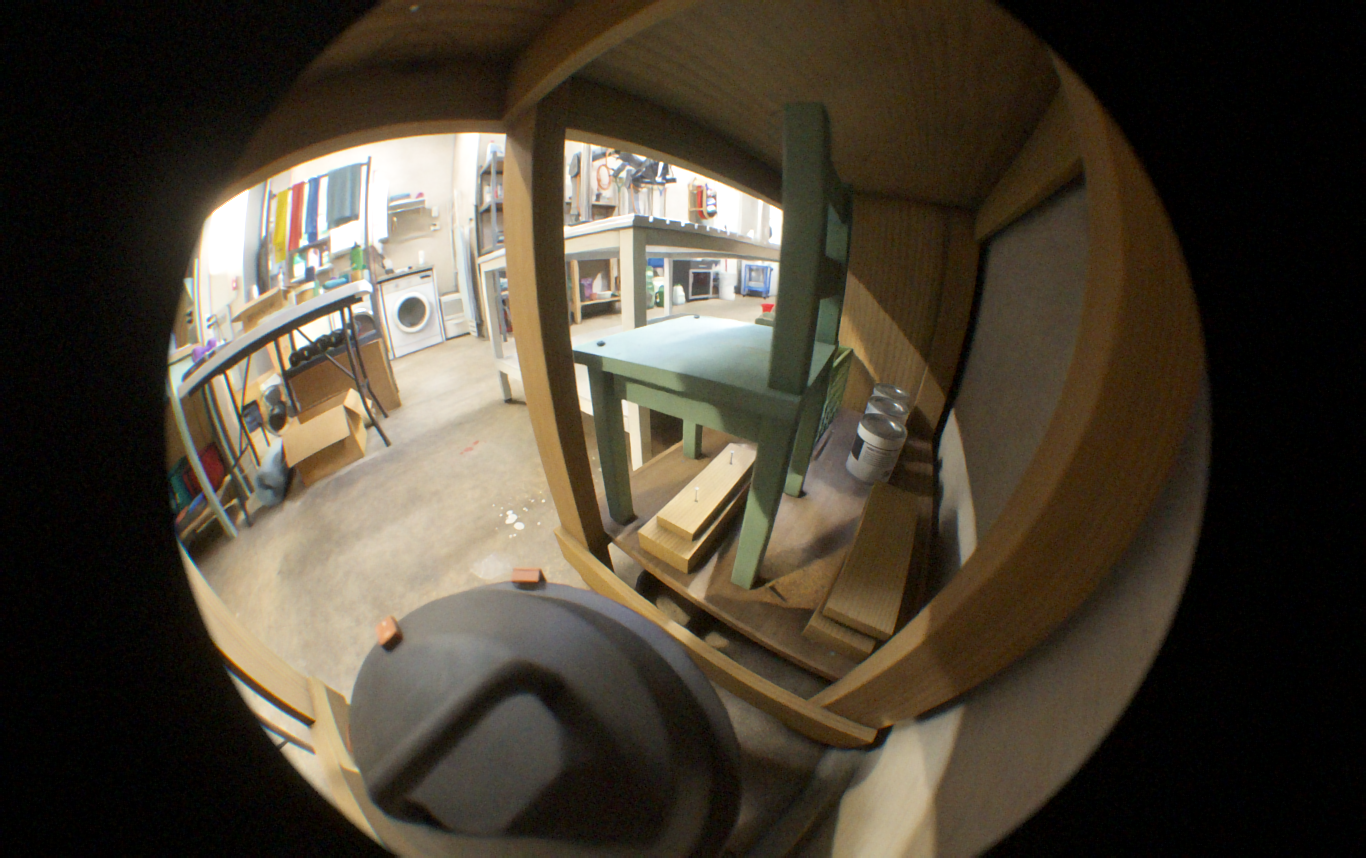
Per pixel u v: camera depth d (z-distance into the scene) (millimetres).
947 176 341
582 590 241
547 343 305
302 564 372
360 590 417
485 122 175
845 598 297
